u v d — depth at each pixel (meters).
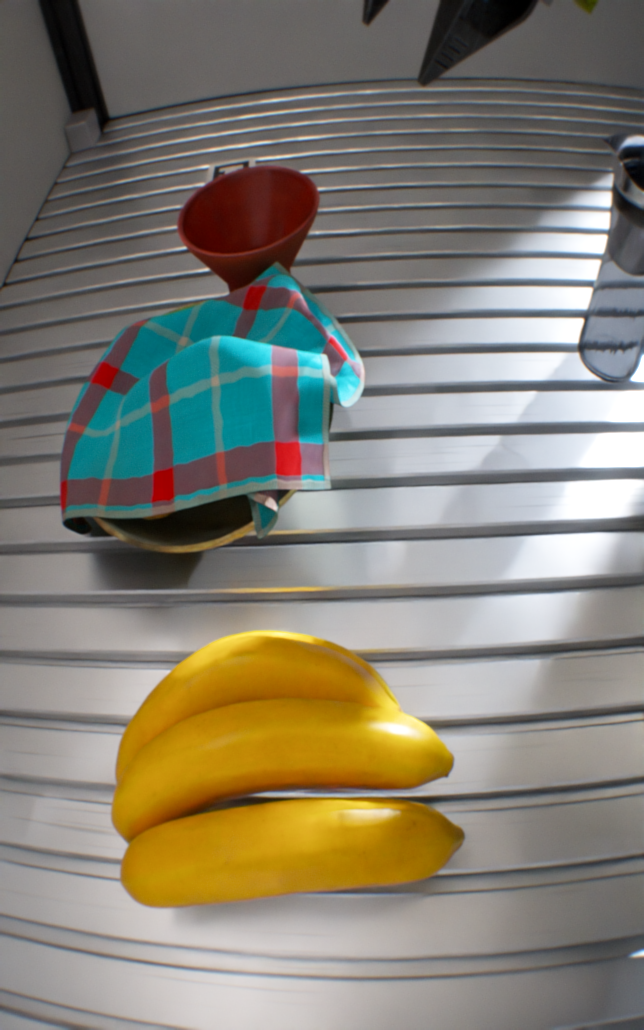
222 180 0.474
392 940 0.282
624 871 0.292
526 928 0.276
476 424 0.436
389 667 0.355
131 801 0.256
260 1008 0.271
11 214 0.609
